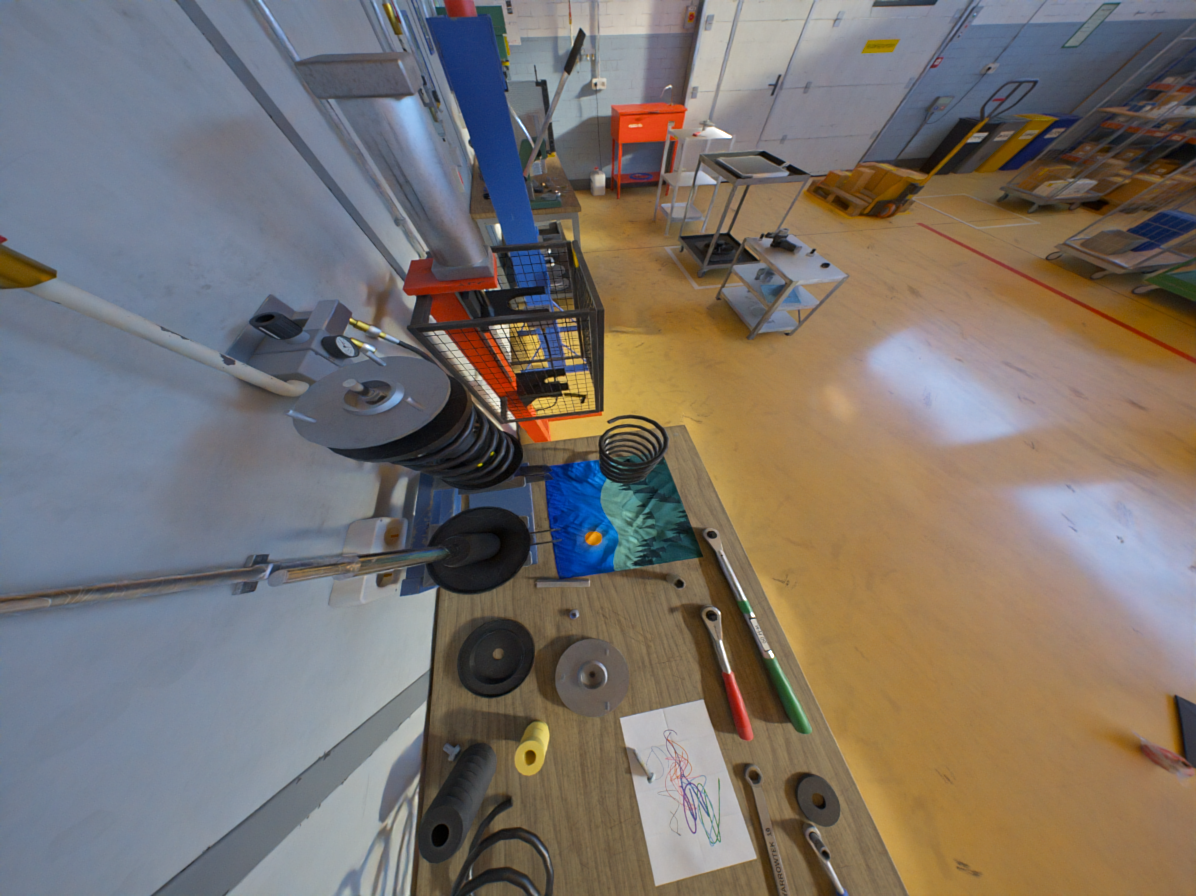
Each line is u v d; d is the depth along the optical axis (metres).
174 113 0.343
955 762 1.012
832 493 1.570
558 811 0.455
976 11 3.050
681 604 0.609
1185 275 2.405
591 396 1.979
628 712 0.517
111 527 0.234
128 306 0.271
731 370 2.103
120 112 0.296
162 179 0.318
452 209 0.469
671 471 0.783
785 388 1.999
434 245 0.516
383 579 0.458
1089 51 3.524
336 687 0.380
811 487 1.590
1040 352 2.172
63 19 0.271
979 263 2.909
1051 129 3.965
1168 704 1.089
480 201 1.889
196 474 0.292
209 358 0.275
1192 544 1.403
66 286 0.201
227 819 0.261
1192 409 1.858
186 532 0.276
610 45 2.964
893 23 3.028
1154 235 2.569
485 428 0.365
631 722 0.510
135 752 0.222
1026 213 3.566
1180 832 0.922
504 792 0.466
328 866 0.328
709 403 1.932
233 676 0.286
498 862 0.428
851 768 1.007
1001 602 1.278
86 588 0.203
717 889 0.413
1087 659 1.165
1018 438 1.751
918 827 0.934
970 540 1.426
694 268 2.918
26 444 0.206
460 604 0.614
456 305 0.651
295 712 0.330
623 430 1.818
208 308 0.333
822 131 3.840
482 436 0.359
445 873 0.423
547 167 2.272
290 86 0.539
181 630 0.259
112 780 0.210
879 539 1.433
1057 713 1.078
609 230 3.433
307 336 0.377
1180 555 1.377
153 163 0.313
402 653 0.502
